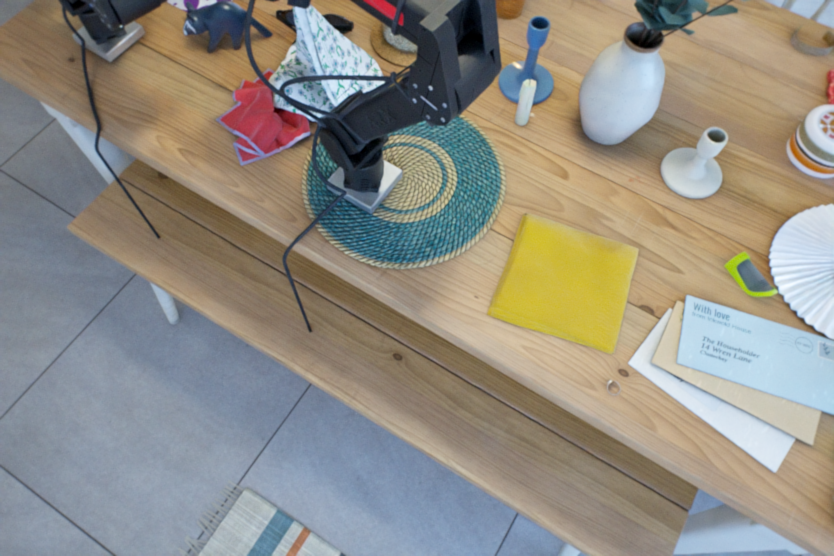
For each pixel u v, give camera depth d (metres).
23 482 1.482
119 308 1.684
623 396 0.829
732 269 0.908
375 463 1.514
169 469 1.500
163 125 1.018
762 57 1.107
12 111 1.978
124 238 1.266
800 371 0.840
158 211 1.296
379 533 1.444
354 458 1.518
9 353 1.623
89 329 1.656
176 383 1.594
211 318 1.197
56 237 1.778
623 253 0.906
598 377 0.840
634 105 0.908
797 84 1.080
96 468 1.498
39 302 1.688
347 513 1.462
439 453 1.086
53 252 1.756
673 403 0.825
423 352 1.168
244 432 1.542
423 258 0.909
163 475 1.493
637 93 0.892
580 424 1.112
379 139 0.895
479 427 1.107
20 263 1.739
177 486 1.483
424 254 0.913
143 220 1.286
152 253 1.252
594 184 0.980
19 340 1.639
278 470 1.503
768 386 0.828
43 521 1.444
